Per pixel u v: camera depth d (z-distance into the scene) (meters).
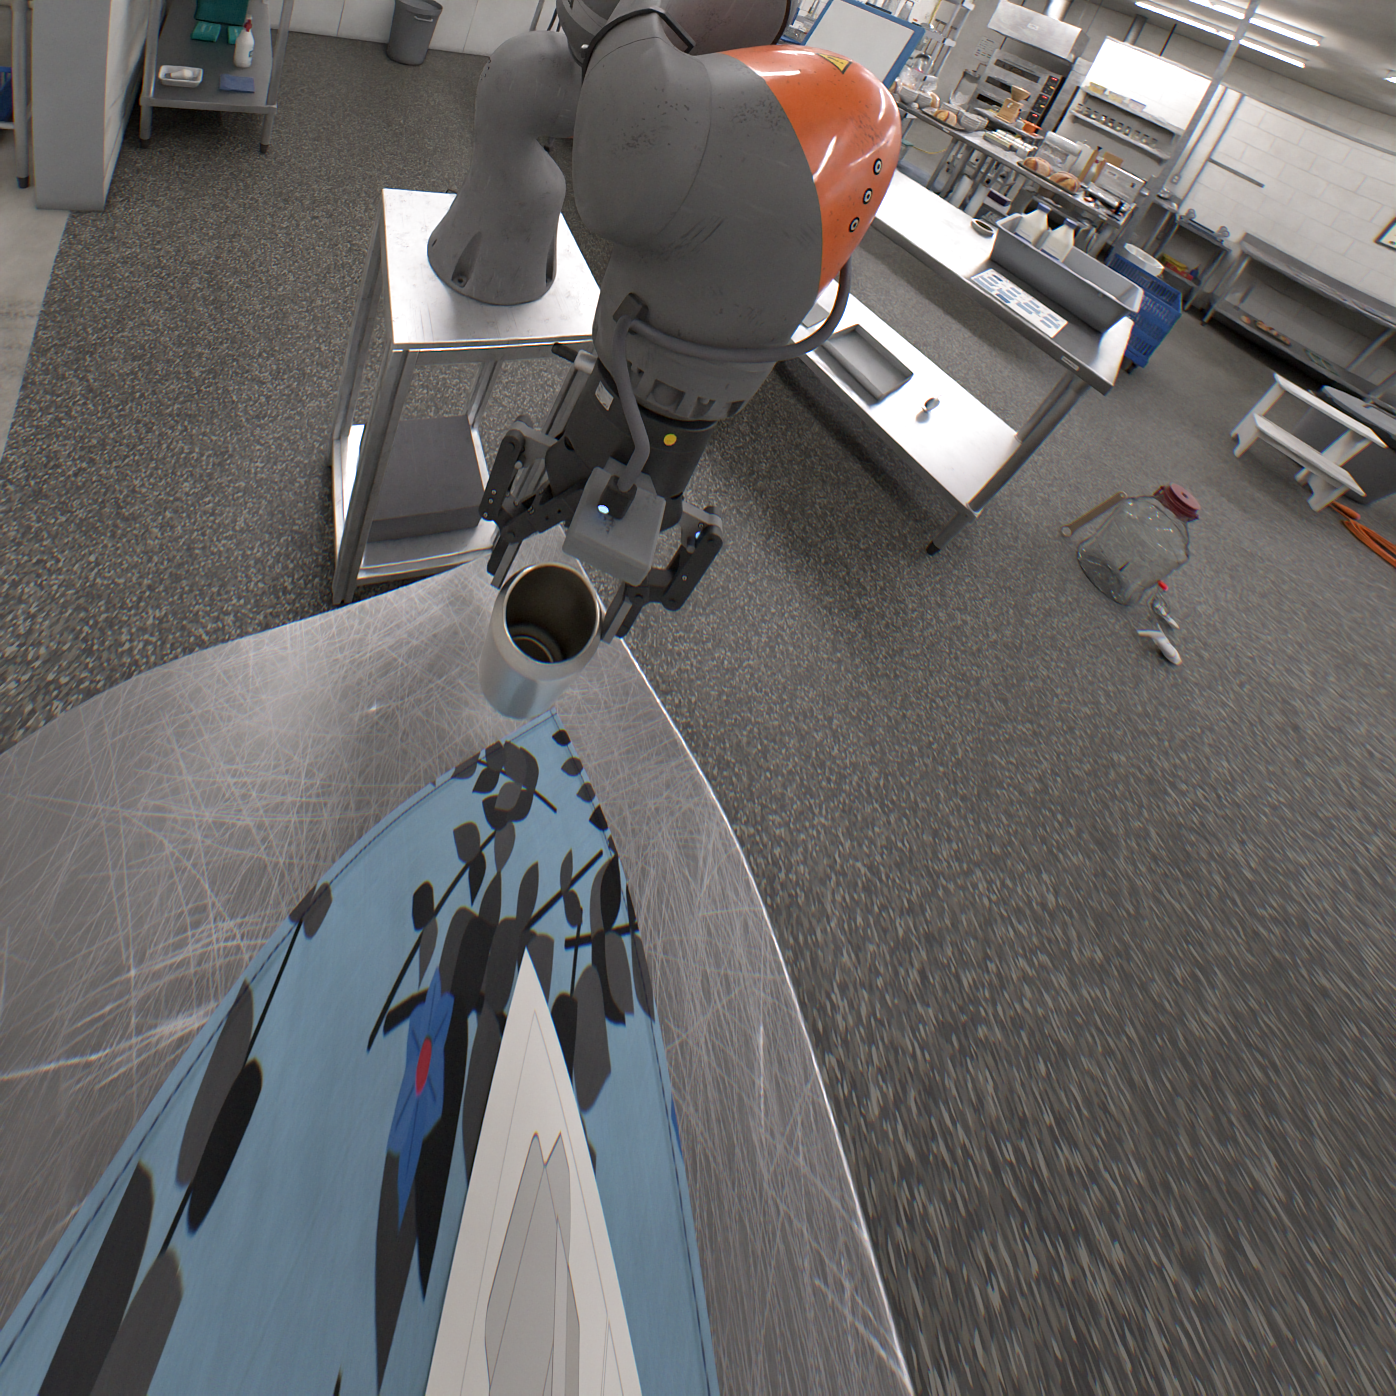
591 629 0.288
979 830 0.853
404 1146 0.229
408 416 1.461
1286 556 1.787
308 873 0.261
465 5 4.290
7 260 1.313
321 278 1.814
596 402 0.270
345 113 2.912
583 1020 0.255
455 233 0.878
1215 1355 0.665
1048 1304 0.630
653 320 0.247
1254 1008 0.847
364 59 3.653
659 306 0.247
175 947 0.240
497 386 1.673
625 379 0.208
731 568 1.320
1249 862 0.979
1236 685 1.265
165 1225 0.215
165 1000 0.233
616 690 0.408
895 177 2.317
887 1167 0.624
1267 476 2.270
